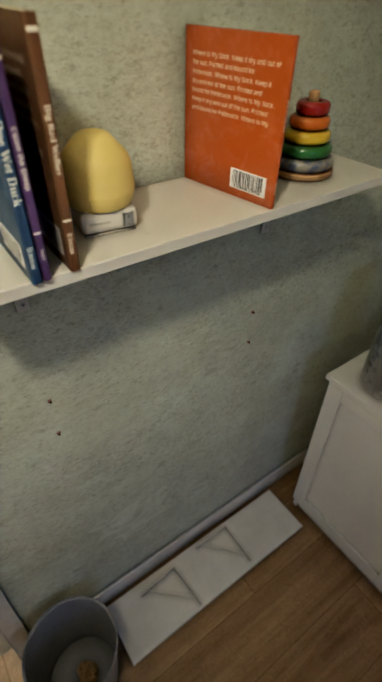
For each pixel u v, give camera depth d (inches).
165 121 27.45
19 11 14.04
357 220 47.11
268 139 24.24
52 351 31.94
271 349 51.20
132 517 53.10
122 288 32.66
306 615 60.43
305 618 60.15
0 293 18.66
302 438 74.12
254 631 58.79
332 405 54.86
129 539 55.79
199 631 58.62
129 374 38.45
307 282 47.90
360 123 38.75
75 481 42.23
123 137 26.37
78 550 49.63
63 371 33.63
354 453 55.22
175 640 57.78
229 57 23.77
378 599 62.28
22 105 17.15
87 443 40.17
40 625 49.78
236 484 67.52
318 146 29.20
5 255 21.08
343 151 39.43
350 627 59.49
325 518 66.04
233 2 26.00
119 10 22.64
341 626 59.55
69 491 42.53
